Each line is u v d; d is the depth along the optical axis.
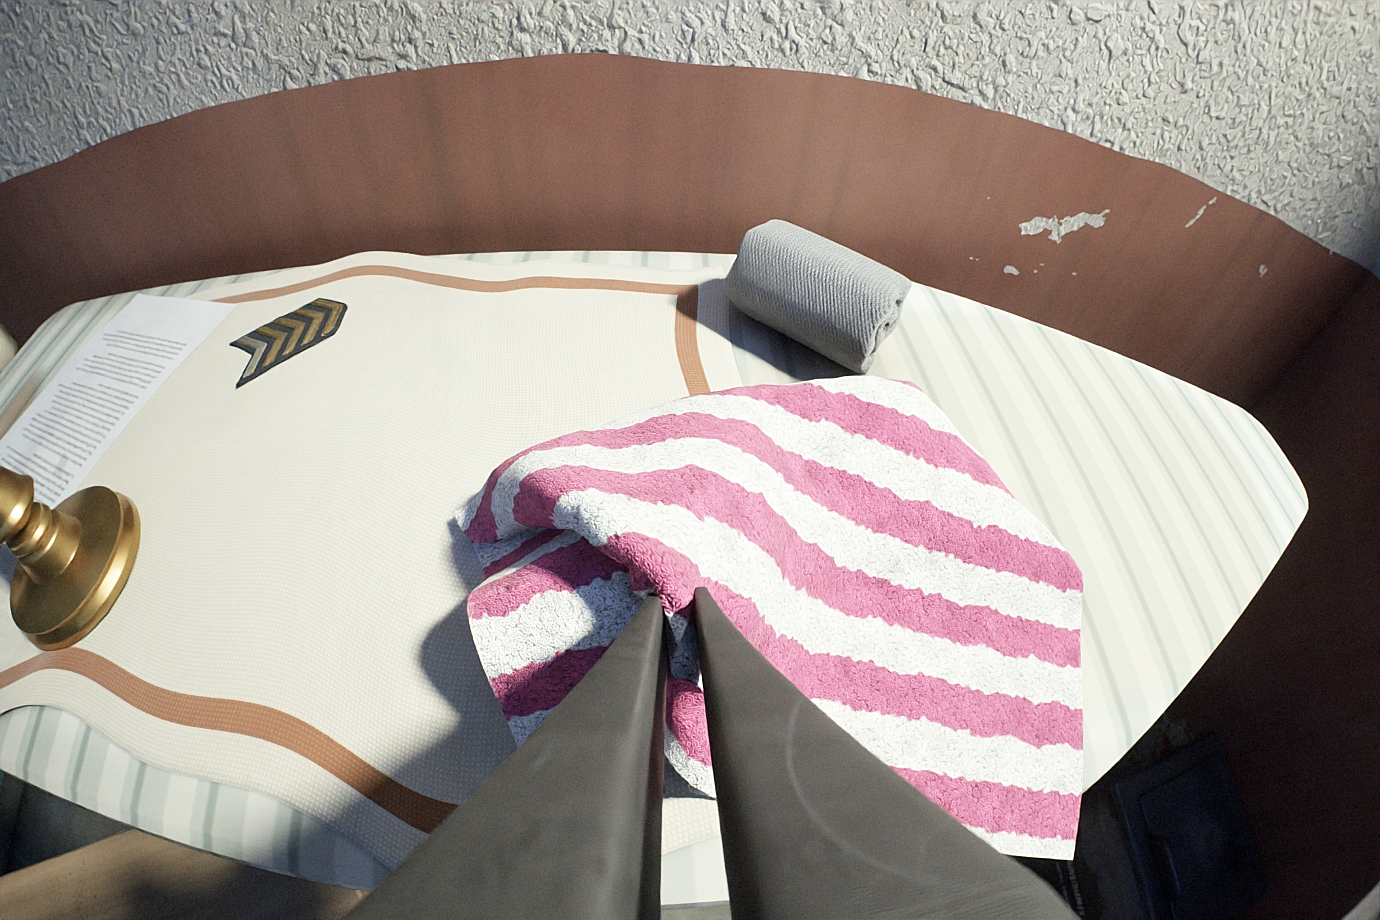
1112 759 0.168
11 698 0.106
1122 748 0.171
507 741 0.156
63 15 0.134
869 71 0.283
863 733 0.168
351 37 0.224
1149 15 0.234
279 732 0.141
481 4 0.228
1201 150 0.309
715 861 0.142
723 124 0.307
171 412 0.217
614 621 0.148
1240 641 0.597
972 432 0.270
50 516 0.132
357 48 0.230
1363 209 0.326
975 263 0.403
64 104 0.176
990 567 0.206
